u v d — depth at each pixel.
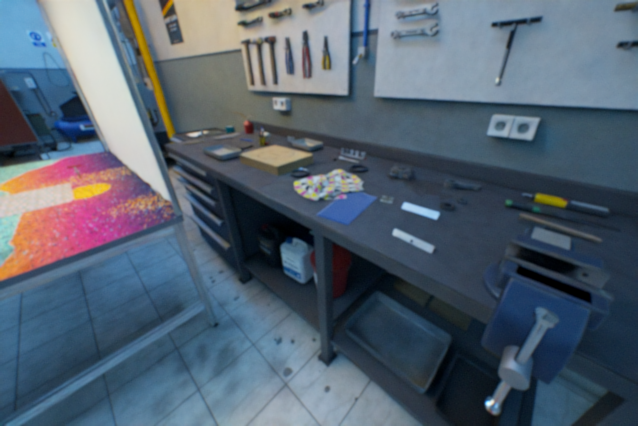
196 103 2.928
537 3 0.780
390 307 1.341
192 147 1.652
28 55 4.999
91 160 1.832
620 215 0.813
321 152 1.517
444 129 1.142
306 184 1.056
